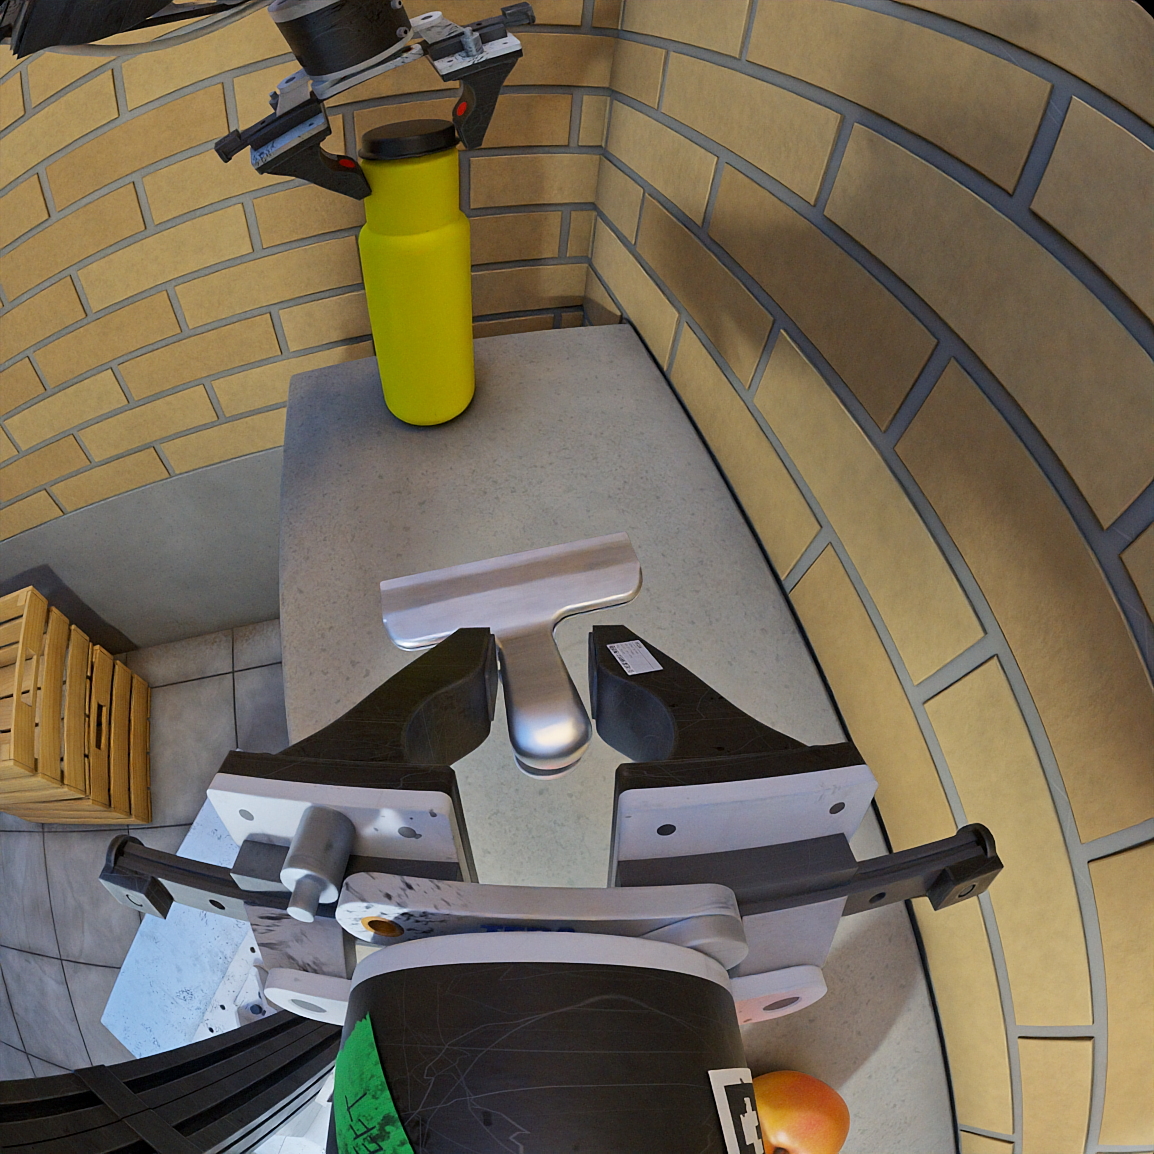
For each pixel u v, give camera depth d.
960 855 0.080
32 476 0.536
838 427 0.289
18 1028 0.422
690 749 0.102
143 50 0.081
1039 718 0.183
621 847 0.081
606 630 0.147
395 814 0.077
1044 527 0.169
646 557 0.386
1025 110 0.095
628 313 0.535
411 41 0.316
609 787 0.306
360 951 0.244
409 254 0.291
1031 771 0.185
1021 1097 0.130
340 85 0.168
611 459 0.429
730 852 0.083
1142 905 0.104
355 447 0.418
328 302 0.553
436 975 0.050
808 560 0.353
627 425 0.450
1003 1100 0.141
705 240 0.367
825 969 0.252
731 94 0.260
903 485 0.254
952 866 0.078
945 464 0.218
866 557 0.291
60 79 0.152
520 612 0.158
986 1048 0.176
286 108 0.177
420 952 0.054
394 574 0.363
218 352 0.546
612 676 0.127
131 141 0.276
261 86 0.300
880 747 0.301
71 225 0.310
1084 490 0.144
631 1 0.298
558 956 0.052
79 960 0.608
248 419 0.650
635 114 0.386
